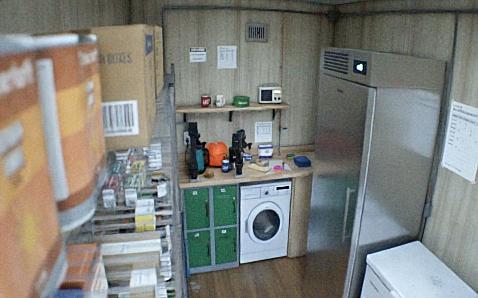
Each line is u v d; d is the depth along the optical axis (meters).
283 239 3.348
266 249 3.324
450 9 1.768
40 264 0.250
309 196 3.249
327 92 2.221
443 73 1.836
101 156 0.505
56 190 0.365
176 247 0.375
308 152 3.646
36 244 0.246
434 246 2.048
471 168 1.708
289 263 3.325
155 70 1.216
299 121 3.558
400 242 2.135
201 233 3.024
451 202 1.886
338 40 3.289
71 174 0.378
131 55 0.642
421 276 1.755
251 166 3.188
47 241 0.269
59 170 0.363
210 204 2.965
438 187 2.006
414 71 1.765
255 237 3.194
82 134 0.395
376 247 2.072
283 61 3.315
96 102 0.482
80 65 0.386
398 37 2.328
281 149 3.572
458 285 1.646
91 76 0.455
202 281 3.037
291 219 3.289
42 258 0.255
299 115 3.538
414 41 2.150
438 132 1.985
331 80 2.149
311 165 3.278
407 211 2.067
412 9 2.130
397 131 1.847
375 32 2.627
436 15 1.899
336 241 2.188
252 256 3.304
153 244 0.379
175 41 2.965
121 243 0.985
